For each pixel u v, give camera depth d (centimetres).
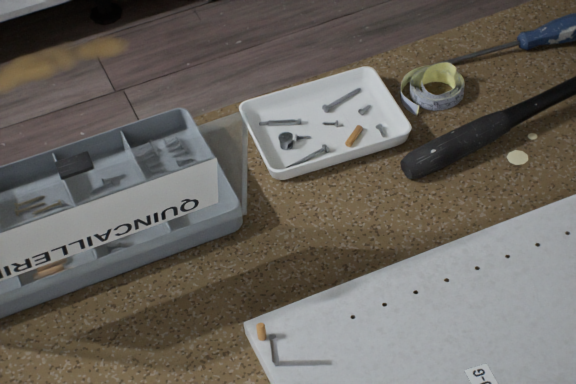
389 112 120.7
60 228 96.0
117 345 102.8
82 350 102.7
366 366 96.9
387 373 96.2
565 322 98.6
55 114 241.2
